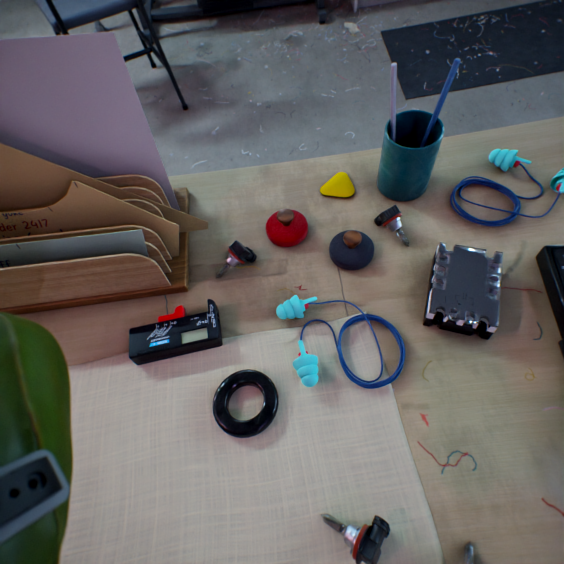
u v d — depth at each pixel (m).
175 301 0.552
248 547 0.406
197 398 0.482
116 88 0.498
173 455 0.452
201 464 0.445
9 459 0.168
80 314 0.551
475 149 0.662
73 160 0.552
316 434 0.453
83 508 0.434
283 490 0.428
